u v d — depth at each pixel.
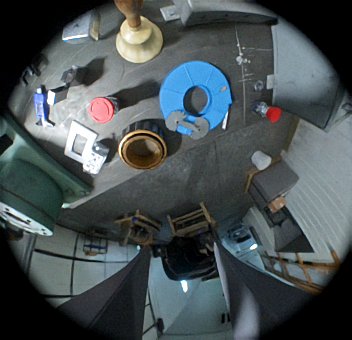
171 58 0.137
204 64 0.140
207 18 0.074
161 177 1.614
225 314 2.848
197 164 1.595
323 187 1.042
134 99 0.178
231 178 2.152
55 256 1.451
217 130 0.277
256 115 0.261
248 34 0.101
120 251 3.875
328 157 0.850
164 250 1.795
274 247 3.393
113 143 0.232
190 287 7.518
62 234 2.010
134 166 0.243
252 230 6.136
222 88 0.181
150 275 4.623
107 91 0.150
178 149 0.295
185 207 2.615
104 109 0.119
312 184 1.298
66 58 0.075
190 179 1.820
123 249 4.100
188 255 2.497
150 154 0.285
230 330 1.639
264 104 0.199
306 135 1.164
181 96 0.179
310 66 0.073
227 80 0.182
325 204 1.013
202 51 0.133
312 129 1.003
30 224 0.128
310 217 1.411
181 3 0.051
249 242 9.081
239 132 1.327
